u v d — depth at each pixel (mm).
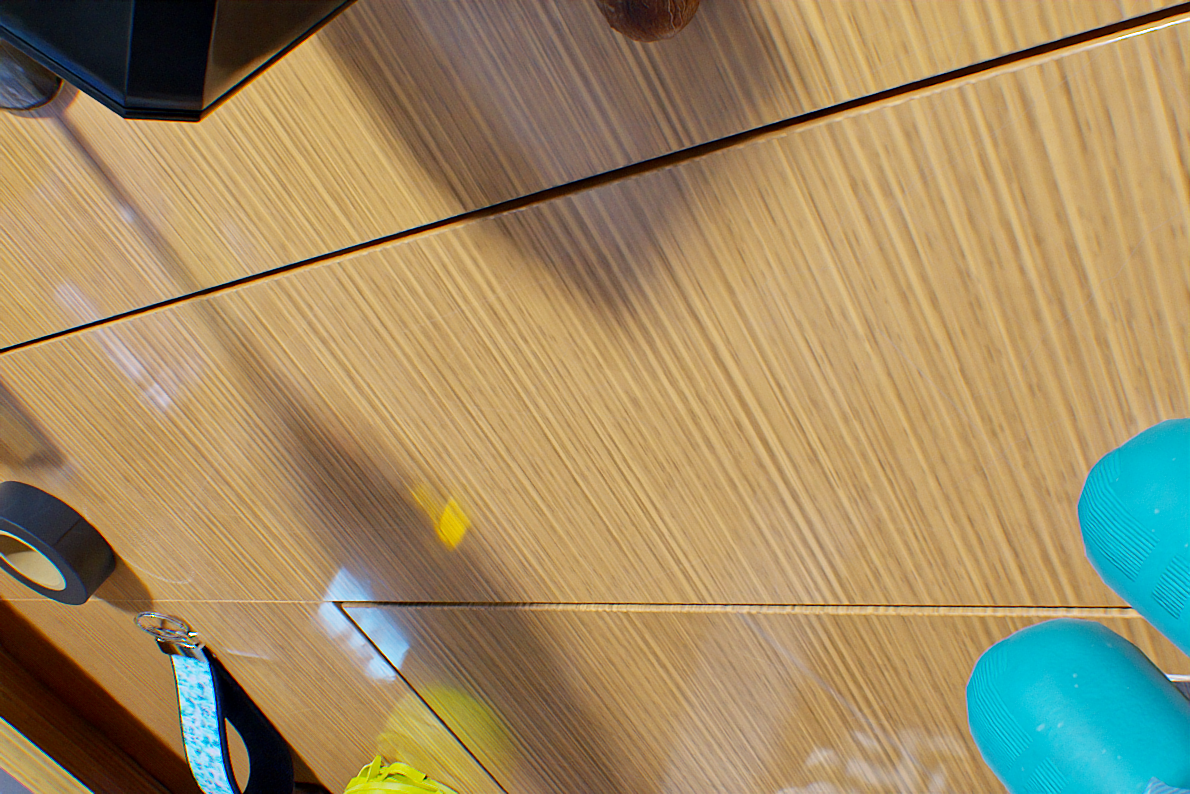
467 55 220
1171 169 178
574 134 222
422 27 219
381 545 374
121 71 159
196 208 289
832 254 217
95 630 560
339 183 260
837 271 219
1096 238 192
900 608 286
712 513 289
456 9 213
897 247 210
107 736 693
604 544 319
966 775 325
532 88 219
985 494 244
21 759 564
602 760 420
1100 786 89
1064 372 214
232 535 417
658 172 220
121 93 163
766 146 206
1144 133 176
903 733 323
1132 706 91
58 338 368
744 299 234
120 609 524
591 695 387
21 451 443
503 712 427
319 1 186
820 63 190
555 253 247
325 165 258
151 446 394
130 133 279
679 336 249
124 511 443
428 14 217
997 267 204
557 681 390
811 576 290
